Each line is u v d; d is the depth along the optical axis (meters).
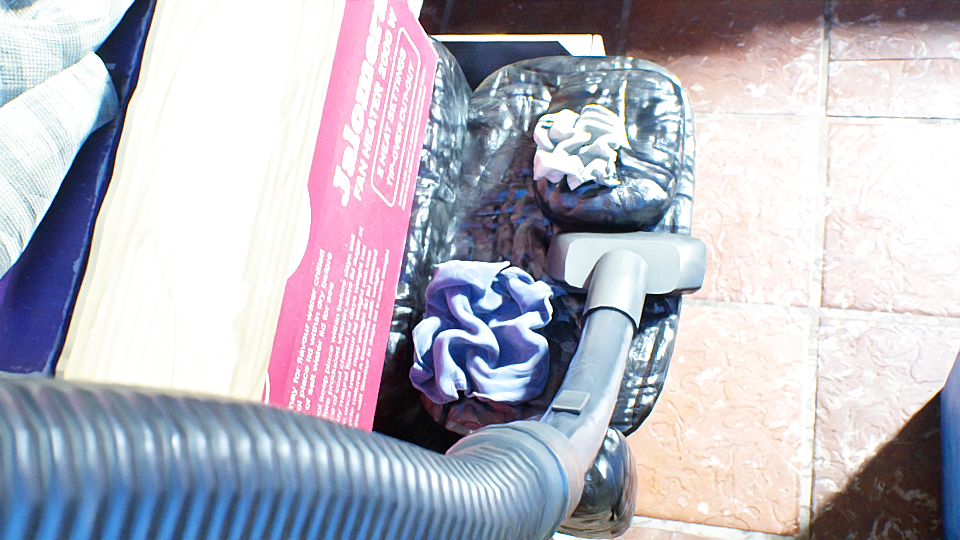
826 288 1.213
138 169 0.384
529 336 0.653
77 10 0.401
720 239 1.275
